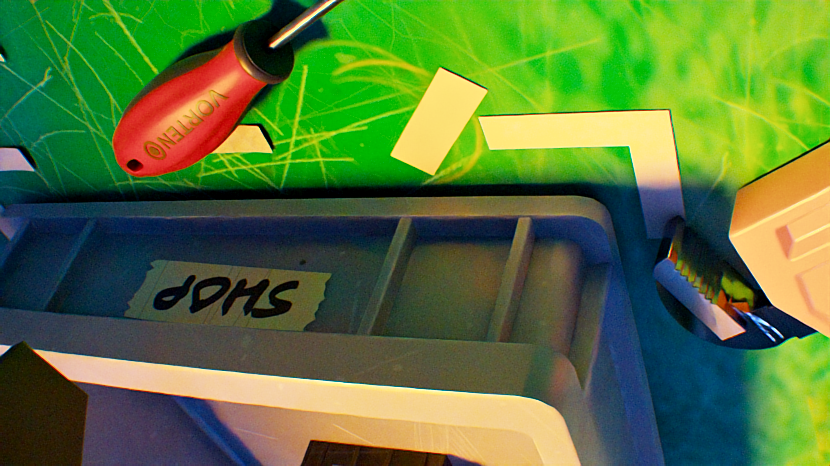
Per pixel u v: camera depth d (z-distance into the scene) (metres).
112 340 0.261
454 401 0.214
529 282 0.246
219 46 0.252
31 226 0.331
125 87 0.276
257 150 0.282
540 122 0.241
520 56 0.226
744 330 0.249
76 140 0.306
